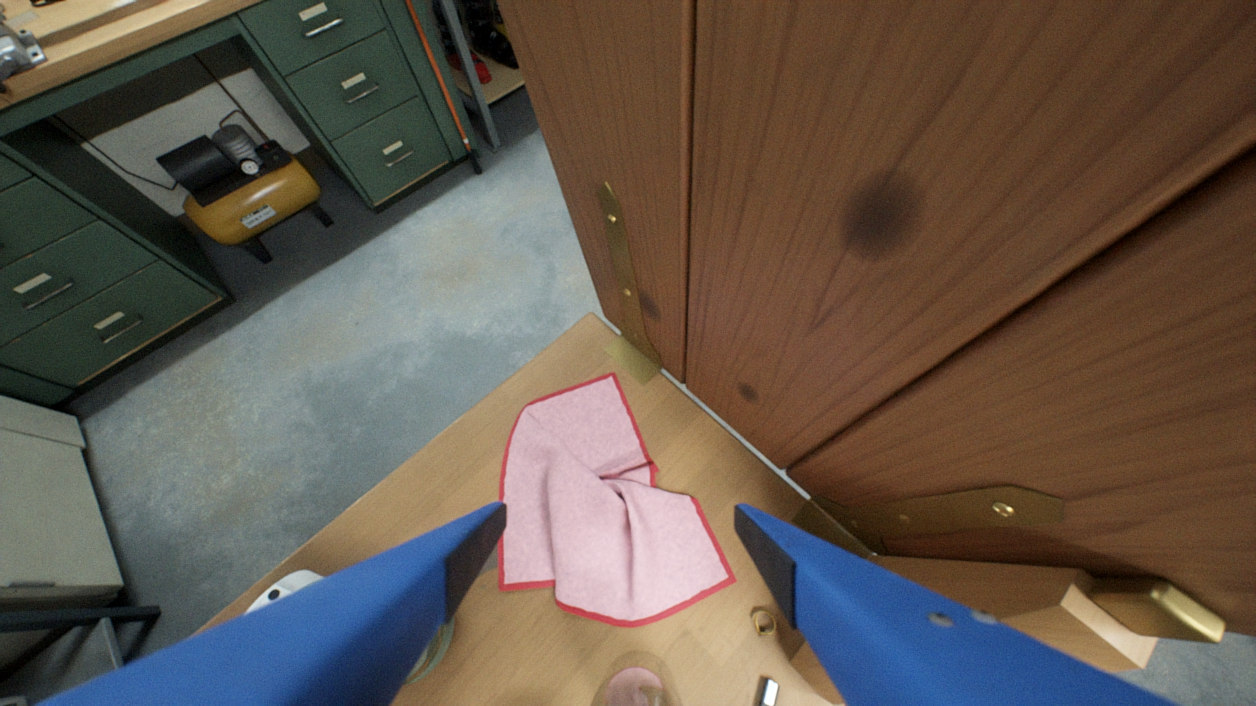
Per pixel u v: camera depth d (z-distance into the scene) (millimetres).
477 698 380
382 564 93
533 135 2227
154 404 1622
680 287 313
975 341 160
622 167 254
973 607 235
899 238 149
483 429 496
